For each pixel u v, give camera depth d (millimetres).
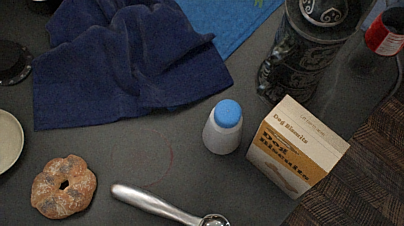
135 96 730
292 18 546
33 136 705
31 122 713
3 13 779
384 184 1658
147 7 718
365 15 533
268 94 728
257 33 792
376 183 1658
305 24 548
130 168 696
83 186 656
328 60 605
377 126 1737
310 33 540
